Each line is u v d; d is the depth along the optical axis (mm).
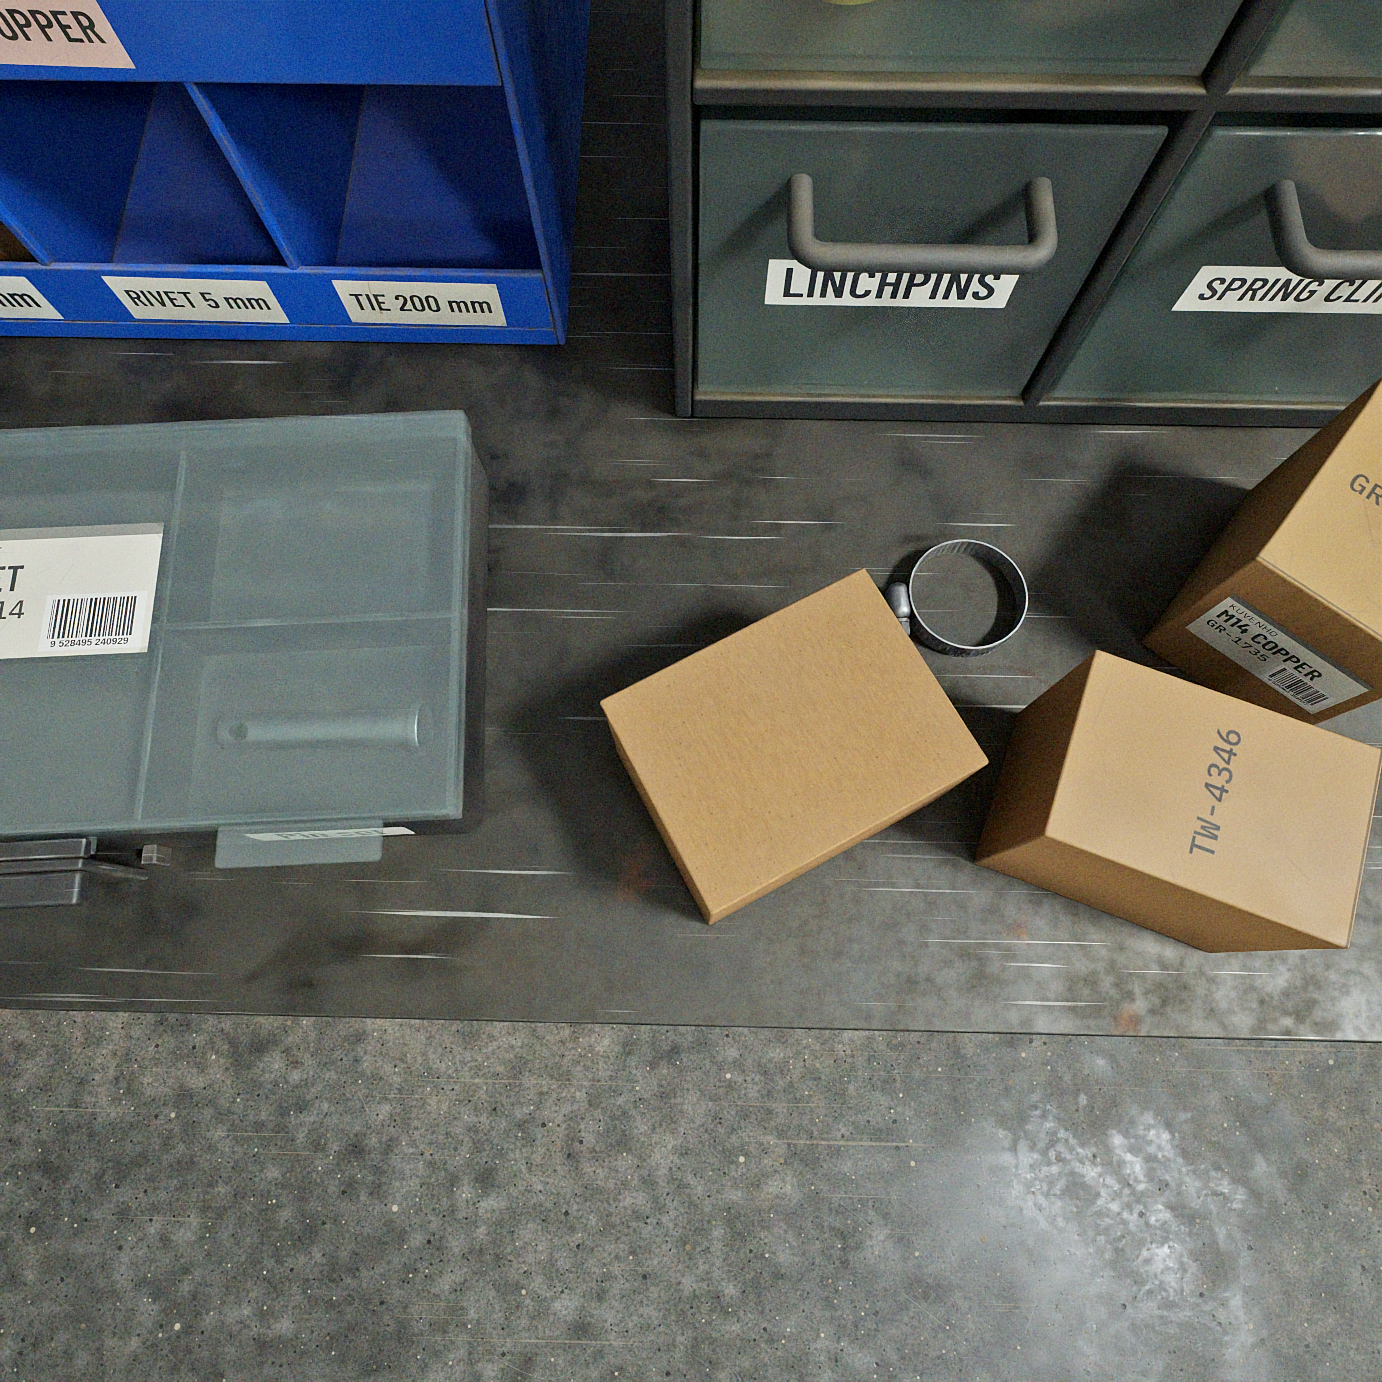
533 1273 1172
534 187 364
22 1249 1183
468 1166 1208
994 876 379
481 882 380
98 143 445
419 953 372
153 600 359
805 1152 1211
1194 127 286
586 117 498
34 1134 1222
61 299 431
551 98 398
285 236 398
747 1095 1231
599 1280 1169
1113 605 414
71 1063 1248
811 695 325
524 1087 1236
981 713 400
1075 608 414
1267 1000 365
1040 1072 1238
